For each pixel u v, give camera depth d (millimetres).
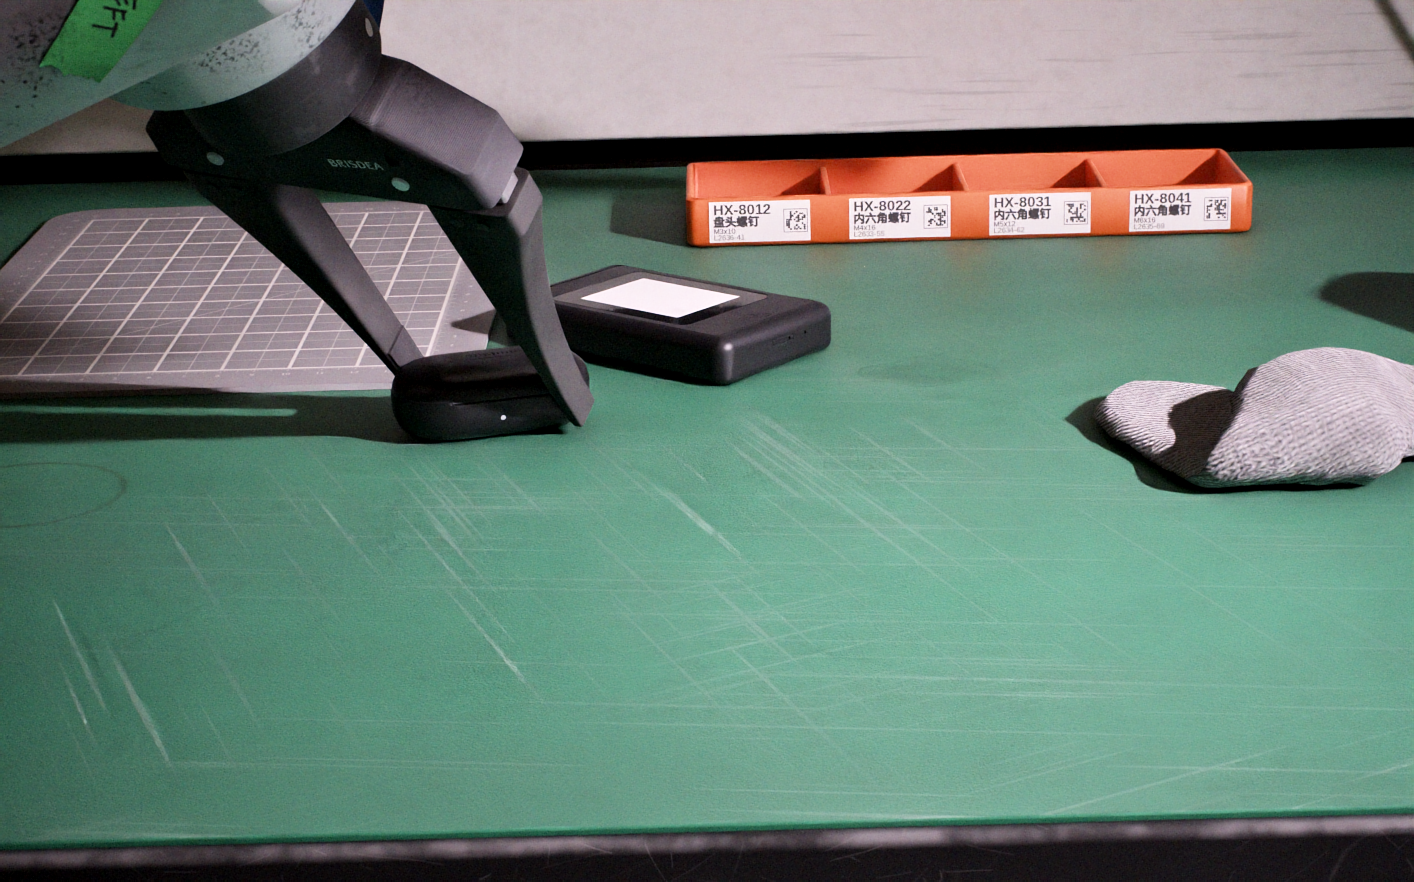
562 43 1328
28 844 670
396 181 837
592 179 1354
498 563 844
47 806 688
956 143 1429
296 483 922
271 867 667
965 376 1019
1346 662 753
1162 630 779
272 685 758
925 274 1162
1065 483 901
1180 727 715
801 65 1332
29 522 892
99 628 802
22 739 728
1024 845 666
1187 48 1330
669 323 1031
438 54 1329
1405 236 1202
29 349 1079
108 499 912
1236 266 1161
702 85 1334
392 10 1323
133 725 734
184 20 629
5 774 707
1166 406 949
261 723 733
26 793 696
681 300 1062
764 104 1337
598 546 856
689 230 1215
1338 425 878
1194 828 666
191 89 769
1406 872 669
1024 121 1340
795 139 1428
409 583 830
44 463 950
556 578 831
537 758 708
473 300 1131
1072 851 667
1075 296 1122
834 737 715
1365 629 775
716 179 1281
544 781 694
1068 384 1006
